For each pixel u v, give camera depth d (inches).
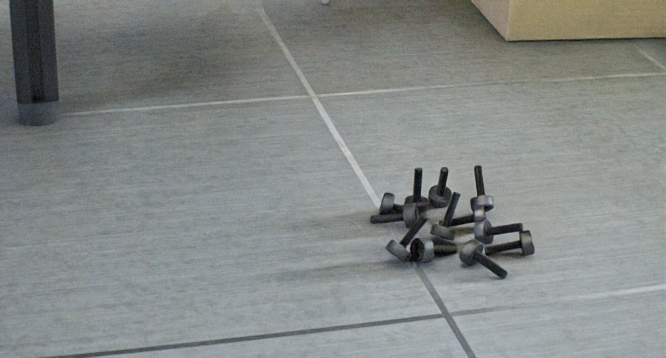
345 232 31.59
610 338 27.34
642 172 35.44
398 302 28.55
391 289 29.08
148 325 27.31
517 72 42.58
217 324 27.45
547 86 41.46
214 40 44.59
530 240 30.31
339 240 31.19
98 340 26.67
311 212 32.54
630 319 28.09
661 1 45.78
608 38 46.14
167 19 46.65
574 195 33.93
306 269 29.82
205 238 31.06
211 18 46.87
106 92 39.77
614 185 34.59
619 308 28.53
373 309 28.24
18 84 36.37
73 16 46.77
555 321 27.96
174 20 46.56
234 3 48.65
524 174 35.07
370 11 48.21
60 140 36.23
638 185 34.64
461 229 31.92
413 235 30.06
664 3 45.84
